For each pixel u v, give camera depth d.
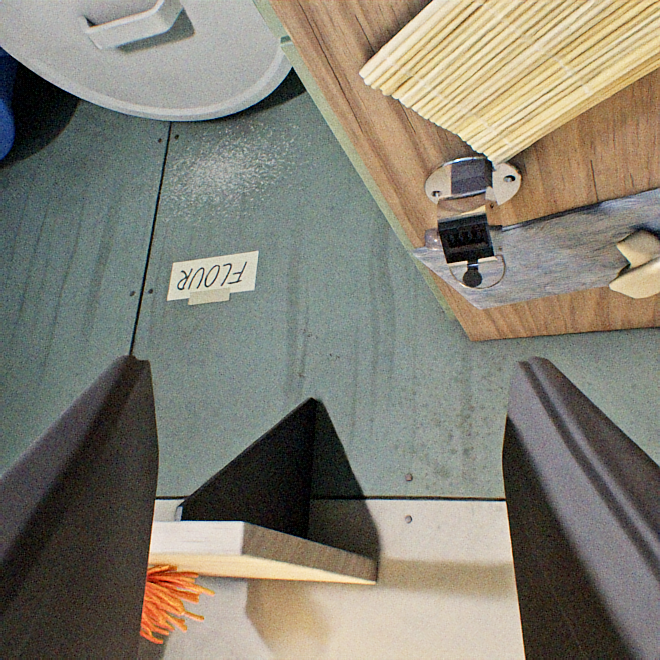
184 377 0.867
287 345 0.826
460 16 0.330
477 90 0.373
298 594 0.708
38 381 0.960
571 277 0.576
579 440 0.051
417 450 0.715
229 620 0.726
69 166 1.111
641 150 0.426
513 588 0.634
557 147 0.427
